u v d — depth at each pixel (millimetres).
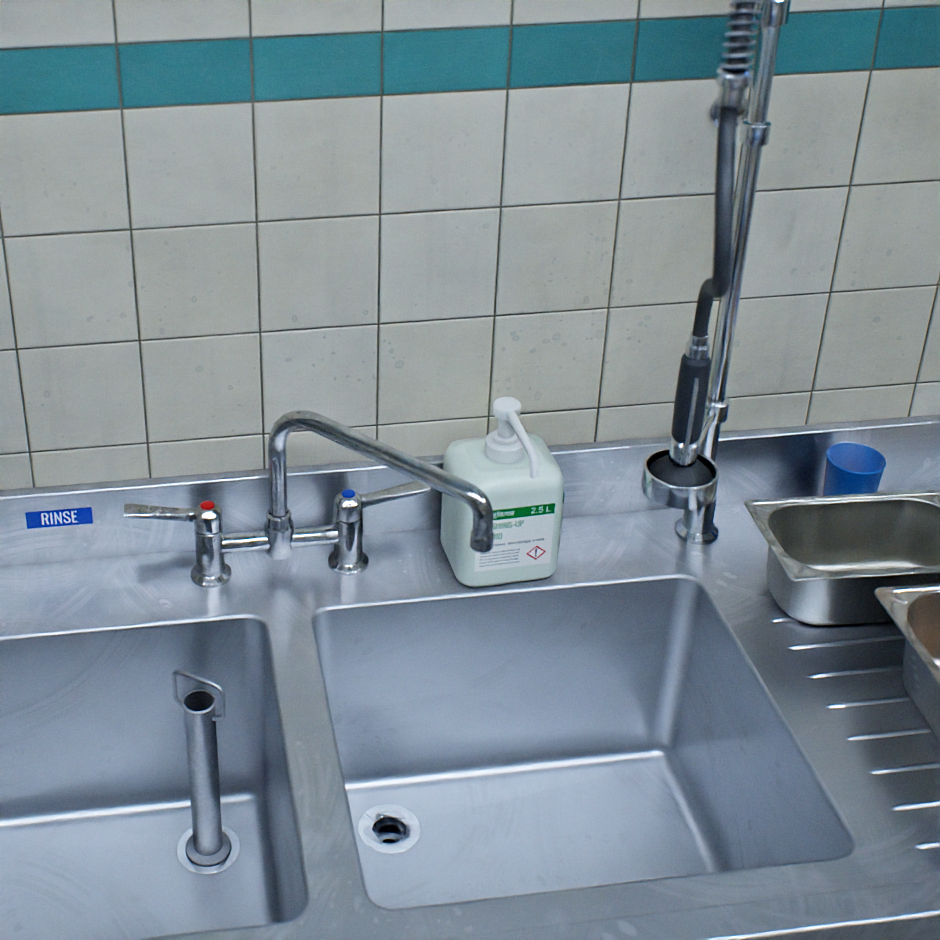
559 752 1892
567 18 1590
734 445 1877
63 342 1699
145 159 1603
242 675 1764
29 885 1729
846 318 1832
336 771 1494
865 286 1812
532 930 1306
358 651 1771
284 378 1763
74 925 1677
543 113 1640
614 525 1881
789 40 1638
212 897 1711
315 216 1664
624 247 1739
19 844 1785
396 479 1831
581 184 1690
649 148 1679
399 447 1835
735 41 1262
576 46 1607
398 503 1850
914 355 1874
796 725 1548
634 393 1843
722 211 1287
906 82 1683
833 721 1553
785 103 1675
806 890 1352
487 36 1587
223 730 1800
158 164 1608
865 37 1648
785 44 1639
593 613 1793
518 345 1785
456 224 1693
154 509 1737
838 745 1521
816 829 1485
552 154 1666
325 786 1476
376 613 1748
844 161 1722
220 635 1731
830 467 1832
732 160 1291
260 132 1606
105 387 1736
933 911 1320
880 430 1898
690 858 1754
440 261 1714
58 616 1725
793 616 1692
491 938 1298
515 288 1746
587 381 1825
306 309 1721
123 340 1709
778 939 1304
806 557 1780
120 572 1801
